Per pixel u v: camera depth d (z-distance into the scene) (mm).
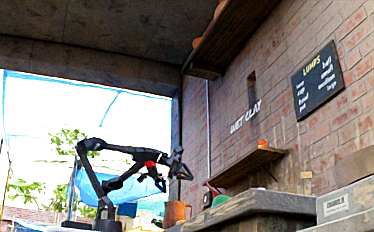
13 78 4680
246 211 1105
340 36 1637
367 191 755
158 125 5293
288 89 2110
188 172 1671
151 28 3784
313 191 1755
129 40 4013
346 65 1590
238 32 2644
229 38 2726
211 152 3180
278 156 2109
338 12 1656
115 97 4889
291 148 2015
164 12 3536
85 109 5039
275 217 1096
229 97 2961
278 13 2283
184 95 4125
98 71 4125
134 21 3708
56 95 4856
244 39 2708
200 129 3508
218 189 2928
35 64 4087
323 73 1754
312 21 1891
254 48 2605
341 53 1629
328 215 885
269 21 2406
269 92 2332
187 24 3655
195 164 3508
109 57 4211
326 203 902
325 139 1713
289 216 1111
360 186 782
